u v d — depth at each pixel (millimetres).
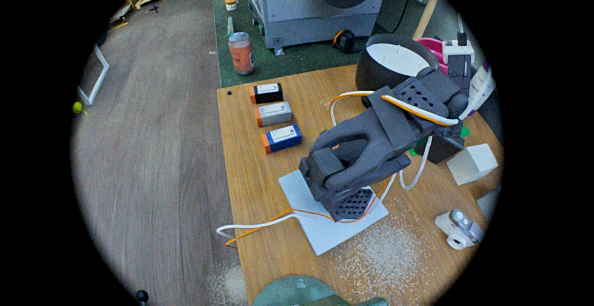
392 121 167
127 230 1039
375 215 322
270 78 580
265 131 445
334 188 181
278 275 290
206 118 1516
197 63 1939
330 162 193
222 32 752
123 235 1021
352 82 538
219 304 857
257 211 346
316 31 637
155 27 2526
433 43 457
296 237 321
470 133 435
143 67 1951
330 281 283
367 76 376
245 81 574
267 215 342
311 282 271
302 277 277
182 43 2194
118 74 1913
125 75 1891
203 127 1466
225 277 928
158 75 1853
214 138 1408
